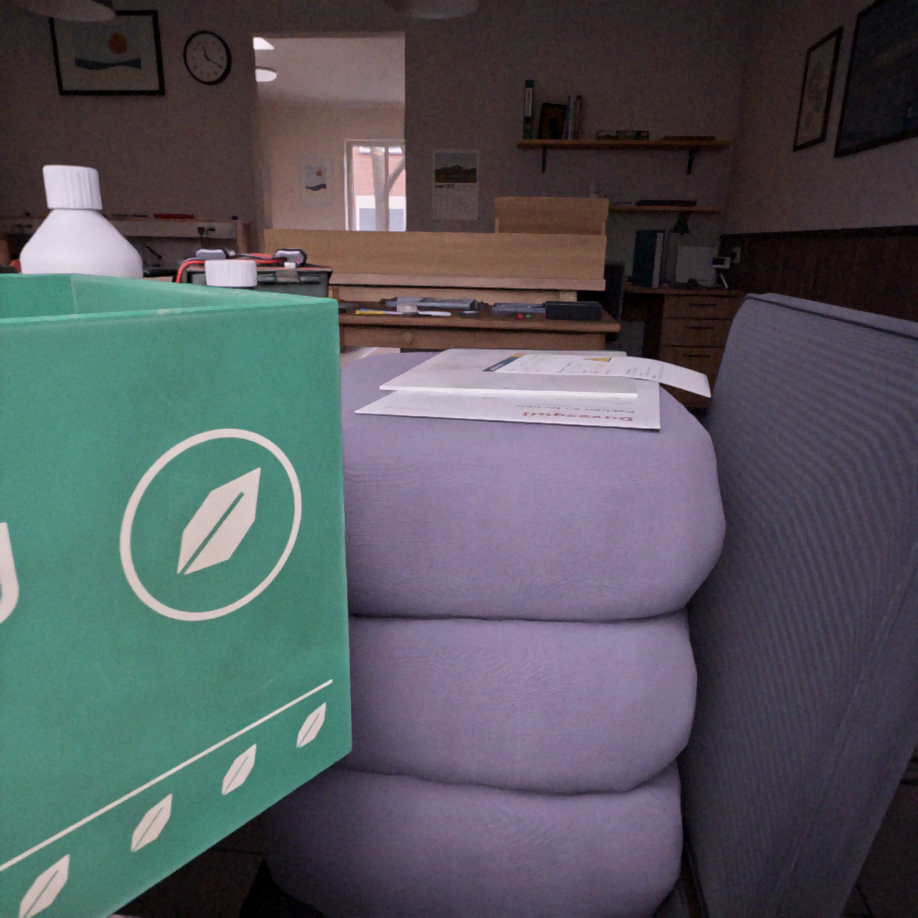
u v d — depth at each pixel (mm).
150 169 4683
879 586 406
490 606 450
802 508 501
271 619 263
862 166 2577
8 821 204
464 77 4325
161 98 4543
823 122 2902
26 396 184
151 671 229
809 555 482
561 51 4230
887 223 2374
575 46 4214
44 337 184
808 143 3052
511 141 4405
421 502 430
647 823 486
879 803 432
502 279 2611
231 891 1088
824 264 2853
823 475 481
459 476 431
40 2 2538
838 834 438
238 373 231
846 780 429
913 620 394
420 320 2138
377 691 460
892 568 399
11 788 202
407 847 483
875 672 409
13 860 207
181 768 246
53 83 4584
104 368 198
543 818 483
